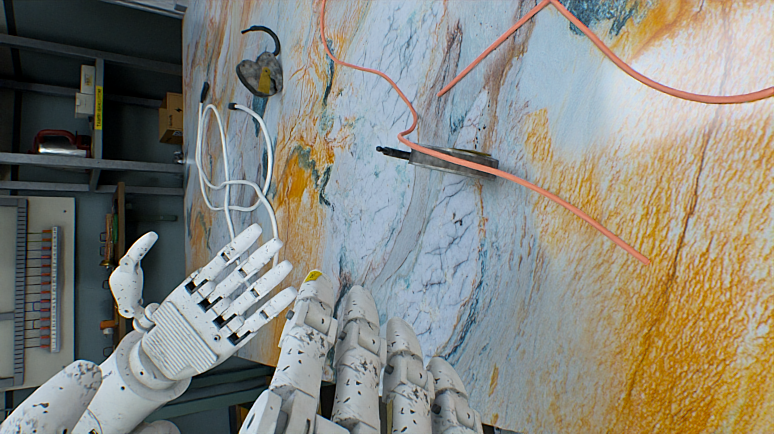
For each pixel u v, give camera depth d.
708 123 0.215
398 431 0.137
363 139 0.460
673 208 0.227
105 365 0.429
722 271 0.209
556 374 0.280
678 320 0.224
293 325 0.143
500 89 0.319
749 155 0.201
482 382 0.328
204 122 0.964
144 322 0.425
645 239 0.238
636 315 0.241
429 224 0.378
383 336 0.427
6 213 1.776
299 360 0.131
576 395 0.268
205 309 0.414
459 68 0.352
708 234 0.214
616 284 0.250
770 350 0.194
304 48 0.575
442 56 0.368
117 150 2.087
